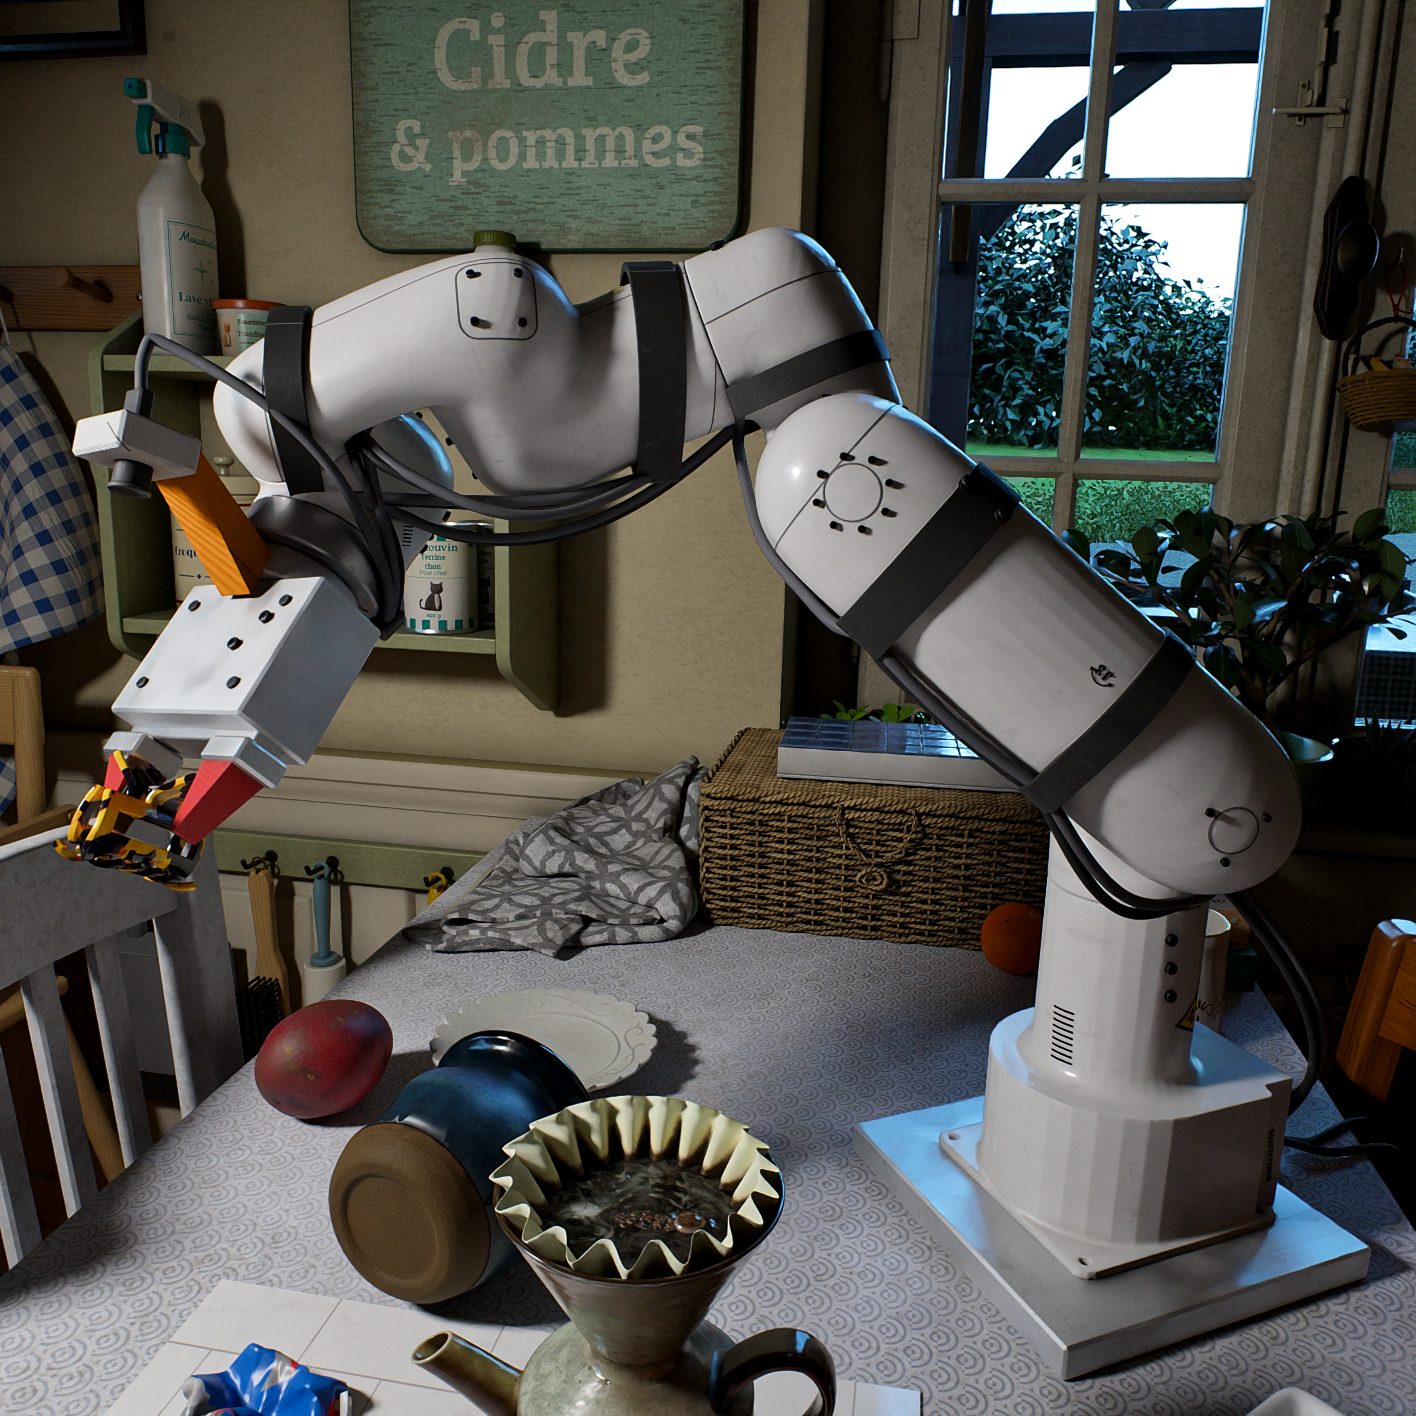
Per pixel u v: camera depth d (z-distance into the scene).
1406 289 1.231
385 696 1.371
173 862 0.509
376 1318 0.541
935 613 0.444
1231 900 0.540
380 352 0.502
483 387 0.511
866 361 0.529
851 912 1.023
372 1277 0.535
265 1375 0.493
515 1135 0.543
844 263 1.340
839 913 0.995
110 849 0.467
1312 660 1.315
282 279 1.291
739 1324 0.546
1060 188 1.276
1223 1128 0.573
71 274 1.239
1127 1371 0.523
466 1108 0.540
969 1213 0.604
